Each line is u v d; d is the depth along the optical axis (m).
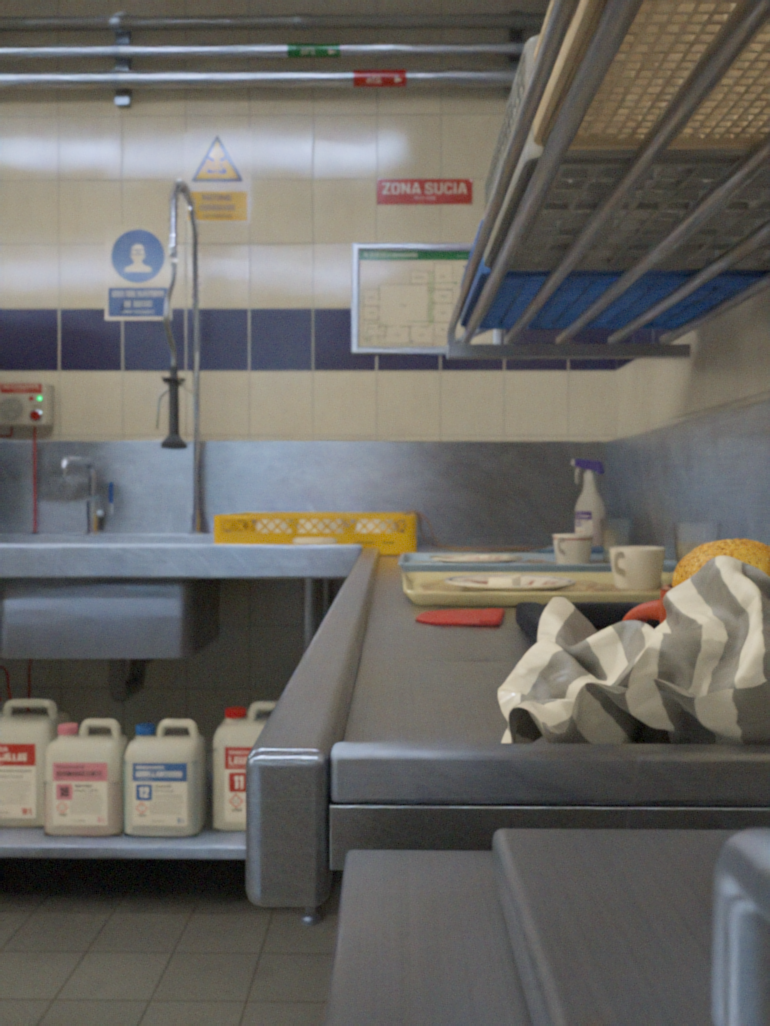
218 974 1.995
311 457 2.833
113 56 2.773
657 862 0.300
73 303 2.872
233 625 2.880
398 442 2.829
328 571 2.172
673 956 0.238
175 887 2.440
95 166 2.864
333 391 2.864
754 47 0.793
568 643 0.572
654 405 2.437
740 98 0.885
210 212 2.860
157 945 2.124
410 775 0.419
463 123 2.845
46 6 2.859
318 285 2.860
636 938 0.248
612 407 2.852
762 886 0.182
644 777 0.418
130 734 2.890
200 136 2.857
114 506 2.845
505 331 2.853
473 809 0.419
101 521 2.846
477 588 1.262
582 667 0.543
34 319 2.874
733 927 0.202
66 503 2.847
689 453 2.042
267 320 2.864
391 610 1.152
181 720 2.337
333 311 2.860
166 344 2.870
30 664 2.784
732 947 0.202
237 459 2.837
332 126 2.851
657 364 2.410
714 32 0.762
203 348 2.868
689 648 0.515
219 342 2.867
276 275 2.861
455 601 1.194
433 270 2.849
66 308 2.872
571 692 0.532
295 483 2.835
